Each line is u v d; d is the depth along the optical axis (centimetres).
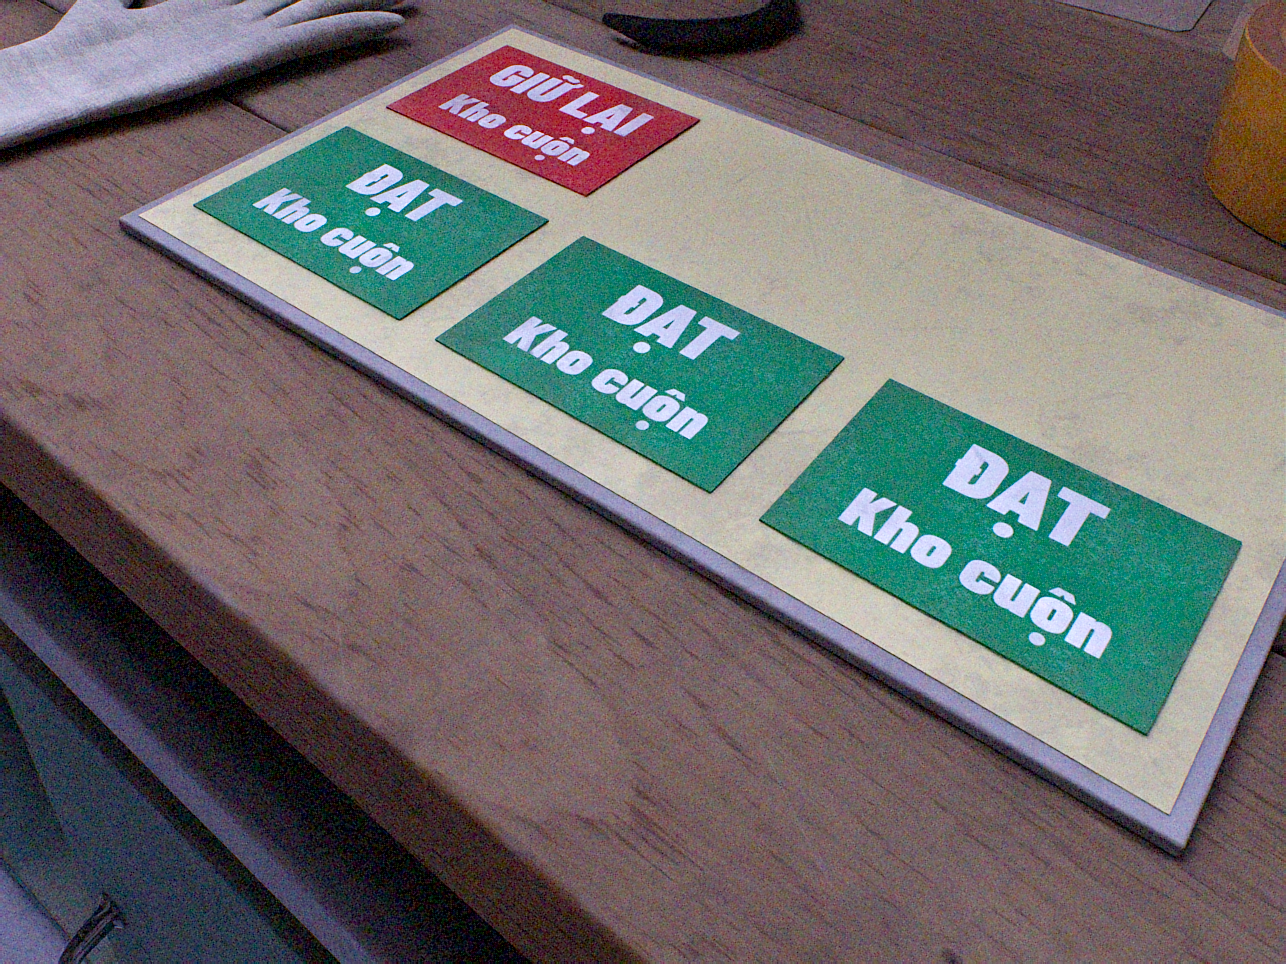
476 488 31.9
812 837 24.6
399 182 42.3
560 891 23.8
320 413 34.0
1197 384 35.0
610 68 49.5
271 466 32.4
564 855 24.2
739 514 30.7
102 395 34.4
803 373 34.9
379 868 33.1
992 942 23.1
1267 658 28.3
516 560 30.1
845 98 49.0
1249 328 37.1
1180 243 41.8
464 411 33.5
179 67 46.9
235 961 52.3
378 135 44.9
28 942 116.2
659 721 26.6
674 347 35.7
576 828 24.7
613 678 27.5
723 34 51.4
